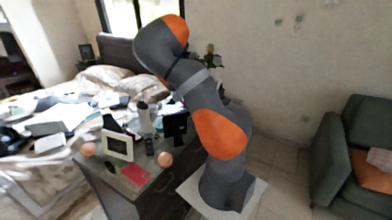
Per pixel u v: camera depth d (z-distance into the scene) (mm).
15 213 1146
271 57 1839
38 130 1503
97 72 2554
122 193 786
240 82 2149
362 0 1339
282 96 1965
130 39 2584
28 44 2693
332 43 1536
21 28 2590
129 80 2280
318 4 1469
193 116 617
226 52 2066
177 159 1035
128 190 795
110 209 1124
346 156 1206
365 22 1382
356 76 1556
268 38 1772
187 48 2233
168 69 586
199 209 766
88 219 1412
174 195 1120
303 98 1861
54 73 3059
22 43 2636
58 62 3068
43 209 1271
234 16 1841
